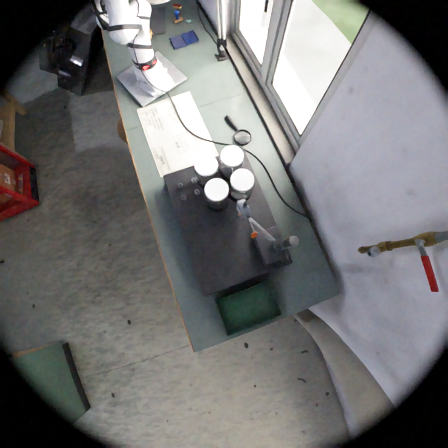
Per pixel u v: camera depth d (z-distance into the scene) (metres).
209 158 0.807
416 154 0.432
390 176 0.525
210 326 0.911
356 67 0.492
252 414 1.490
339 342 0.696
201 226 0.914
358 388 0.444
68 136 1.976
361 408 0.383
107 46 1.245
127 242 1.764
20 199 1.630
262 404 1.507
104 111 2.032
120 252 1.746
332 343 0.704
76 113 2.032
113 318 1.637
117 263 1.728
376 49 0.415
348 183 0.699
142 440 1.431
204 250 0.893
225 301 0.929
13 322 1.607
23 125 2.015
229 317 0.915
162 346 1.598
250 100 1.147
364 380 0.460
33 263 1.720
